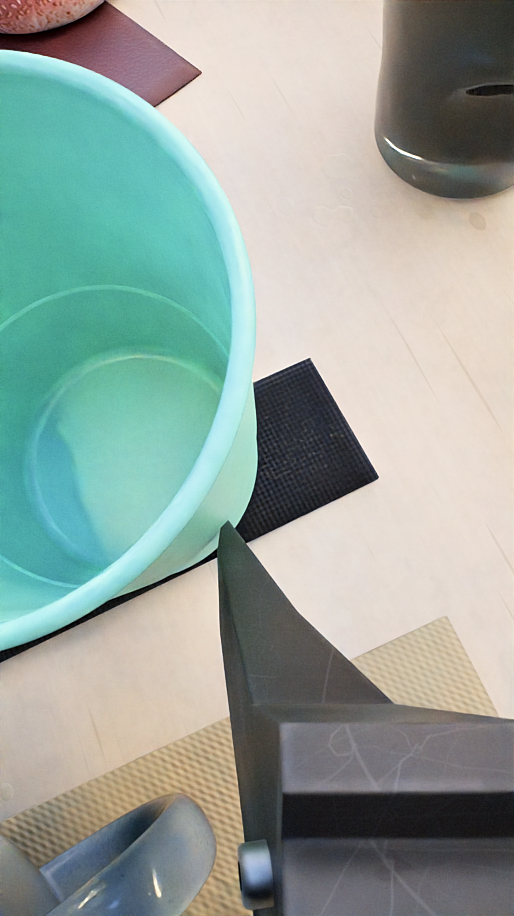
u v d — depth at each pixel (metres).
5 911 0.116
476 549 0.204
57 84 0.077
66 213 0.109
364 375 0.223
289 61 0.270
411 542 0.204
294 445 0.210
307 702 0.070
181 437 0.166
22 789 0.179
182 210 0.086
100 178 0.096
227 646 0.100
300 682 0.074
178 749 0.180
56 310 0.141
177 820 0.124
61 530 0.165
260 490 0.205
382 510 0.208
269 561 0.201
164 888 0.112
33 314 0.139
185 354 0.167
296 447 0.210
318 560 0.202
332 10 0.280
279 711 0.061
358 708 0.064
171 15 0.276
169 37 0.272
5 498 0.152
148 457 0.166
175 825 0.122
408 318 0.231
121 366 0.171
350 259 0.238
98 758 0.182
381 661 0.189
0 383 0.148
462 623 0.197
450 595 0.199
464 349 0.227
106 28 0.271
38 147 0.092
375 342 0.227
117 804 0.175
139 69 0.264
